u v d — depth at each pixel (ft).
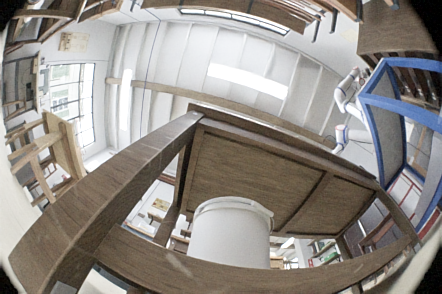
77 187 0.377
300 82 7.592
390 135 1.305
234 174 2.011
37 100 2.612
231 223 1.109
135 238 0.437
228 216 1.181
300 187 1.951
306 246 7.465
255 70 7.837
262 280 0.391
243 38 7.012
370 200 1.760
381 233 1.635
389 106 0.710
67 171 3.045
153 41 7.629
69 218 0.259
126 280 0.668
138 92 9.467
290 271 0.428
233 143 1.814
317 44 4.540
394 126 1.202
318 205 2.065
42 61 2.309
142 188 0.689
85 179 0.430
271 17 2.887
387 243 1.705
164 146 0.883
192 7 3.171
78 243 0.228
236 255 0.843
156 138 0.947
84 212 0.314
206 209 1.337
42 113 2.024
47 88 3.232
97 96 8.562
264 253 0.927
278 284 0.370
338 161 1.994
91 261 0.271
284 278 0.396
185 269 0.392
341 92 2.678
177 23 6.924
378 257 0.346
